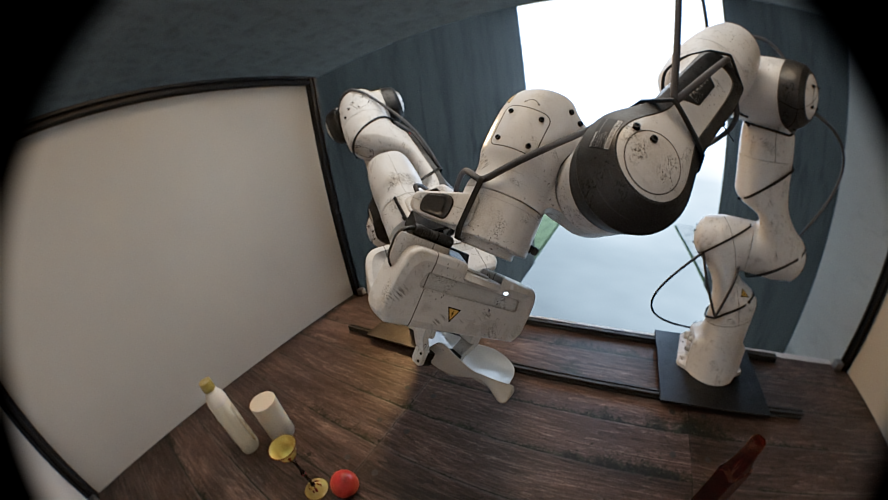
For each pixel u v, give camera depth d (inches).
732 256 18.34
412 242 10.37
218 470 21.43
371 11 56.60
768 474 14.30
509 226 10.76
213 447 23.81
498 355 18.94
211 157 26.81
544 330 36.28
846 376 17.69
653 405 23.60
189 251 26.78
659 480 17.44
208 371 30.12
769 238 15.36
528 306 14.35
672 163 6.76
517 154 10.29
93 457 16.42
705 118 7.04
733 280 18.63
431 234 10.65
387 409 27.98
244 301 34.10
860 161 28.88
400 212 17.10
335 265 47.49
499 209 10.63
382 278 10.49
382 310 10.12
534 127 10.07
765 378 22.17
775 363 23.33
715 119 7.09
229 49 52.41
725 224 18.43
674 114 6.99
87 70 25.88
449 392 29.23
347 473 20.02
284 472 21.80
